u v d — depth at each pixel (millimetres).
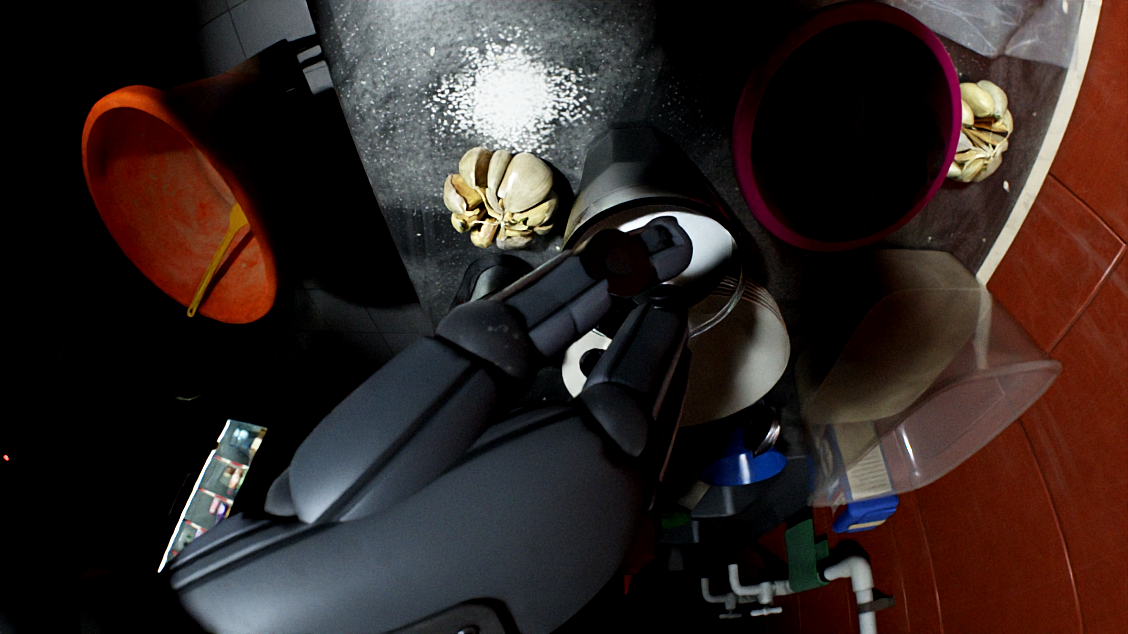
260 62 635
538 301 66
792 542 608
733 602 772
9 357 1064
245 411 2722
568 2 198
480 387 54
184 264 792
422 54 232
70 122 1083
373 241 1532
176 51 918
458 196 274
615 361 68
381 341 2038
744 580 906
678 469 652
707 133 248
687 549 1265
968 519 243
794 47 142
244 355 2461
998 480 214
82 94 980
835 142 163
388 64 238
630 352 71
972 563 215
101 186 542
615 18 202
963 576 220
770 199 220
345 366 2298
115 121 466
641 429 58
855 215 181
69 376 2183
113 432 2970
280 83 674
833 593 478
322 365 2341
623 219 177
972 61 143
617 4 195
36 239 1868
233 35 904
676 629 1577
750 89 164
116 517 2608
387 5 206
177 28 852
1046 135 144
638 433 57
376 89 252
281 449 2647
